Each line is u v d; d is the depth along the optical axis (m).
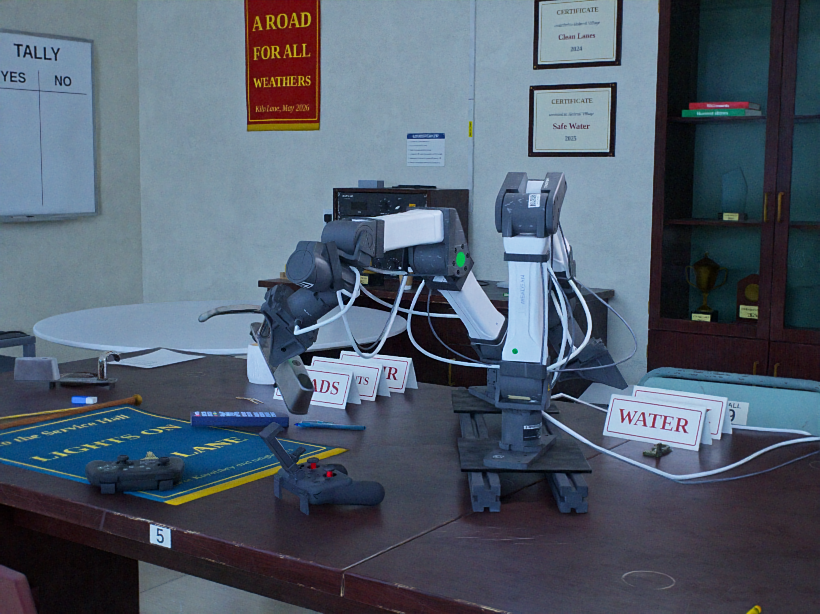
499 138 5.058
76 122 5.969
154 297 6.405
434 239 1.958
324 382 2.399
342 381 2.377
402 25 5.291
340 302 1.780
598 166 4.802
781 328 4.036
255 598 3.332
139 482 1.729
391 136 5.386
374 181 5.130
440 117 5.222
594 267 4.856
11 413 2.289
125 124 6.261
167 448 2.012
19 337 2.967
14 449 1.993
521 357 1.788
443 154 5.228
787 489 1.790
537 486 1.794
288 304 1.813
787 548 1.509
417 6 5.235
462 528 1.581
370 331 3.558
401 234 1.892
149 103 6.281
